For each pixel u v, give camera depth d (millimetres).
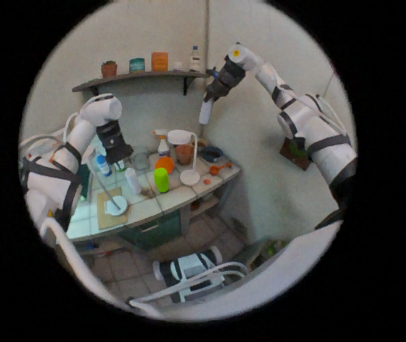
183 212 653
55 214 75
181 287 73
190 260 391
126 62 454
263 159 582
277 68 330
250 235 778
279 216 514
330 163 87
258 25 257
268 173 568
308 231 301
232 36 422
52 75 205
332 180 78
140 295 379
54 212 75
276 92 214
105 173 611
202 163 791
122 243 504
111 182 597
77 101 399
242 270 412
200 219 1158
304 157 340
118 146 353
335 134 85
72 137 166
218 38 506
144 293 408
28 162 53
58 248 235
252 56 232
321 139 113
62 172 120
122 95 553
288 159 422
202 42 585
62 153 138
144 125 736
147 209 483
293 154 389
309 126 148
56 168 115
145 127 747
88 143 212
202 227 1073
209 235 990
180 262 383
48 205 68
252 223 744
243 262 479
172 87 697
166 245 885
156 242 764
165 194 567
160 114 759
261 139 564
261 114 517
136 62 402
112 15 205
